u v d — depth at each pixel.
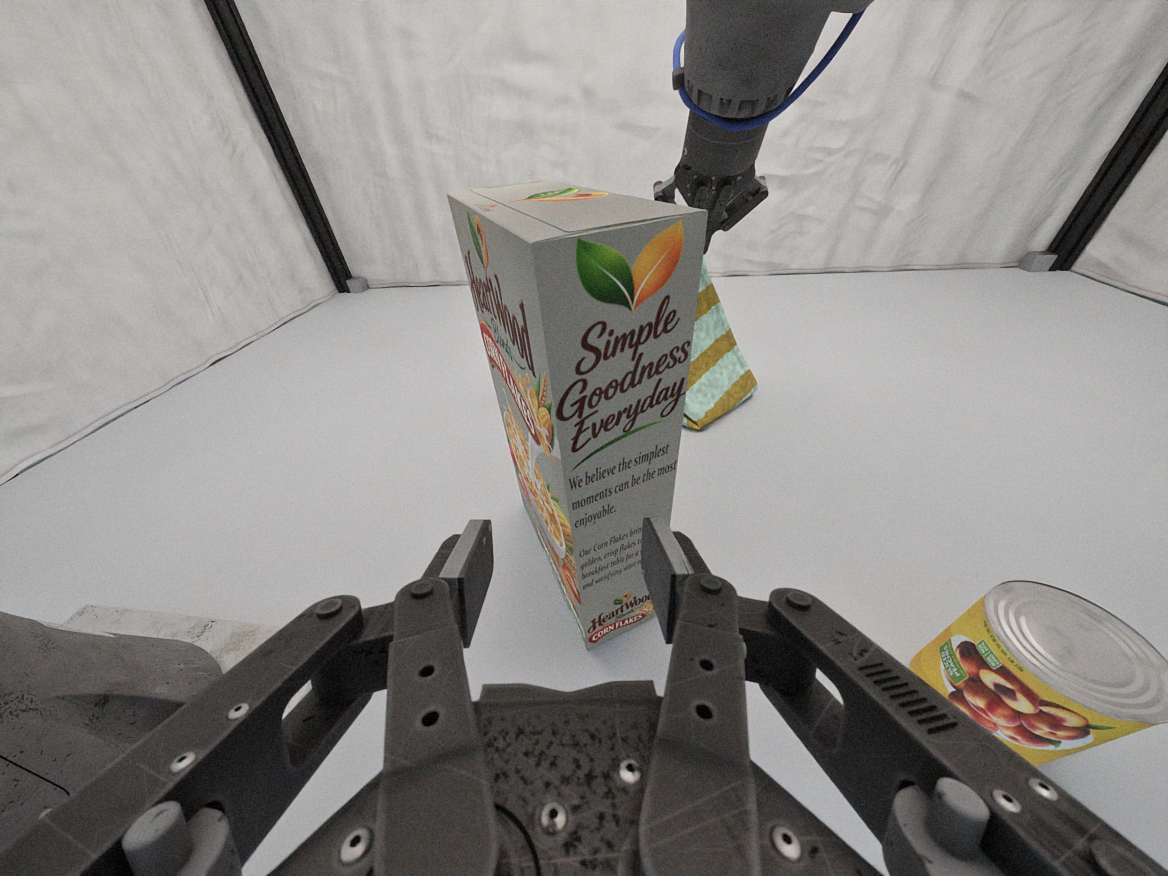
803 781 0.253
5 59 0.565
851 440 0.503
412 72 0.865
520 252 0.140
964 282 0.883
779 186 0.898
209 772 0.056
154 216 0.738
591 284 0.142
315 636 0.078
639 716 0.062
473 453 0.540
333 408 0.662
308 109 0.933
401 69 0.864
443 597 0.090
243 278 0.905
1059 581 0.342
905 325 0.741
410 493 0.488
